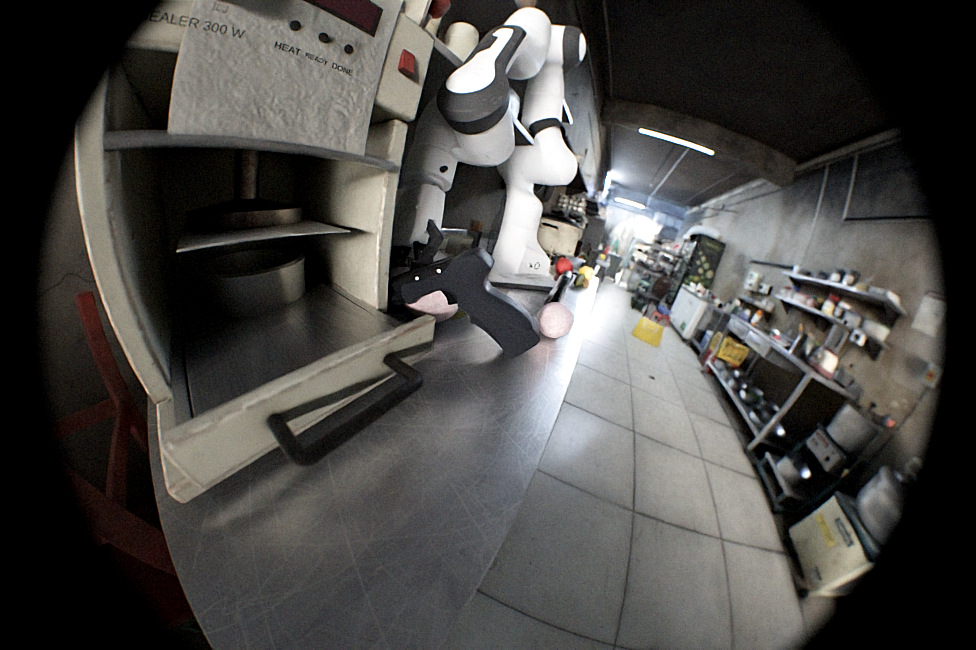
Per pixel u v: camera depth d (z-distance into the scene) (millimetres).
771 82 764
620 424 1362
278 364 137
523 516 772
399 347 177
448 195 821
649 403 1617
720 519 698
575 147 2055
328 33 76
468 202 948
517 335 276
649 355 2472
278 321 181
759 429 1139
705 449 1183
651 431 1326
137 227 61
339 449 138
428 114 303
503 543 659
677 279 4394
